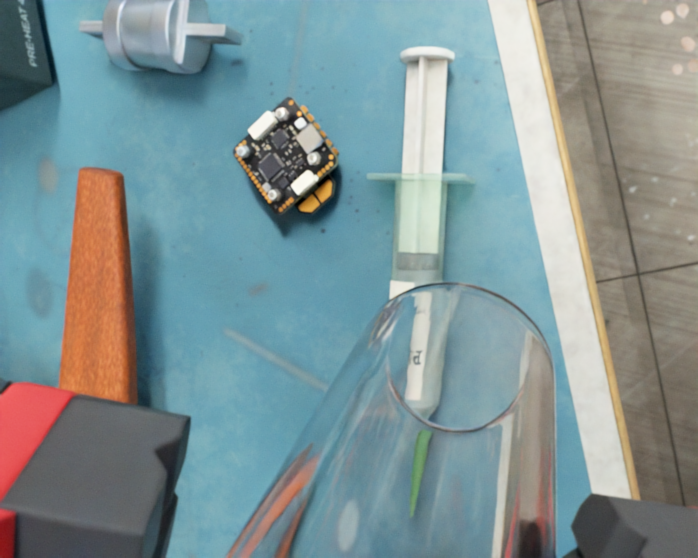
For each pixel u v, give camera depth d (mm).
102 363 250
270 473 271
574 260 227
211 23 267
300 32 254
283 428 267
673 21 904
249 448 273
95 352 249
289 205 245
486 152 232
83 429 51
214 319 275
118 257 243
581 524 64
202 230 274
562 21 955
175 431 54
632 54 926
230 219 270
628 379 955
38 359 310
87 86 290
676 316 928
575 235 227
